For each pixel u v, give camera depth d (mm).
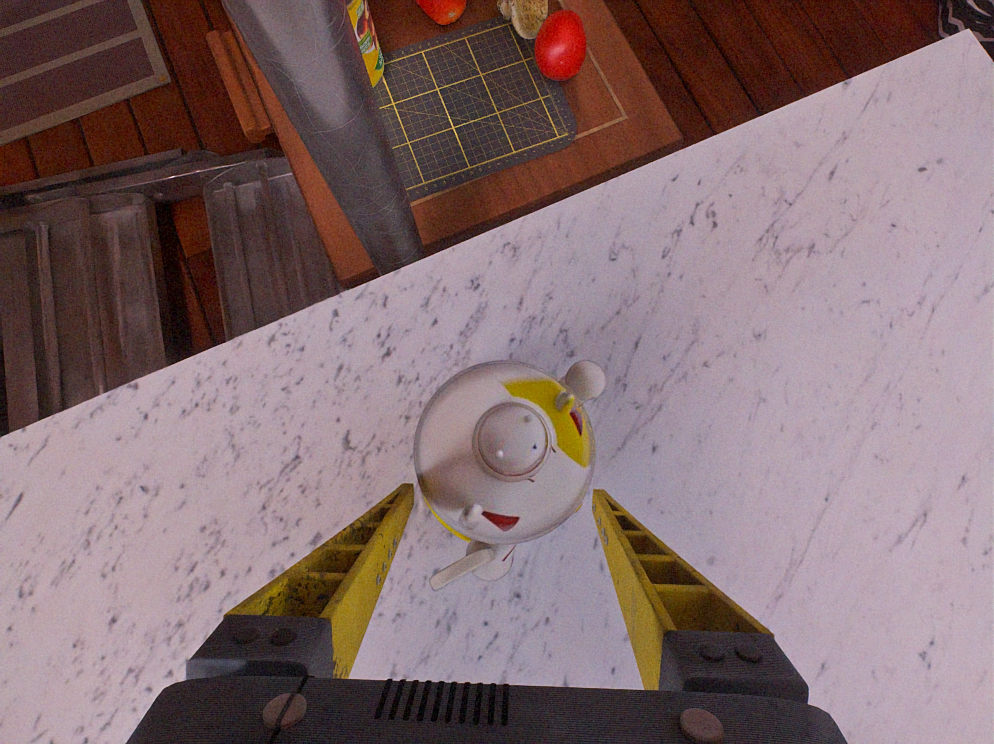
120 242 982
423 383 257
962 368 258
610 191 277
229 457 250
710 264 269
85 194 950
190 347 1015
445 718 74
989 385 257
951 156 281
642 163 577
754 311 264
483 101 576
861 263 269
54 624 236
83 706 229
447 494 164
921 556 241
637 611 120
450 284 267
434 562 241
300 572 119
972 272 268
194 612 237
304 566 123
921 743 226
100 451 251
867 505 246
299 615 118
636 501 246
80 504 246
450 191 557
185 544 242
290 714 73
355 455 250
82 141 1102
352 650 116
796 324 263
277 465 249
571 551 242
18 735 227
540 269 269
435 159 562
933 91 289
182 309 1030
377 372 258
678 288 267
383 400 255
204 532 243
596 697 79
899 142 283
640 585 118
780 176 279
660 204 276
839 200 276
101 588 239
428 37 594
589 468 173
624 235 272
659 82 1128
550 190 558
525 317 264
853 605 237
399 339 261
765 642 97
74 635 235
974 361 259
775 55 1141
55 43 1143
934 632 235
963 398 256
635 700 78
